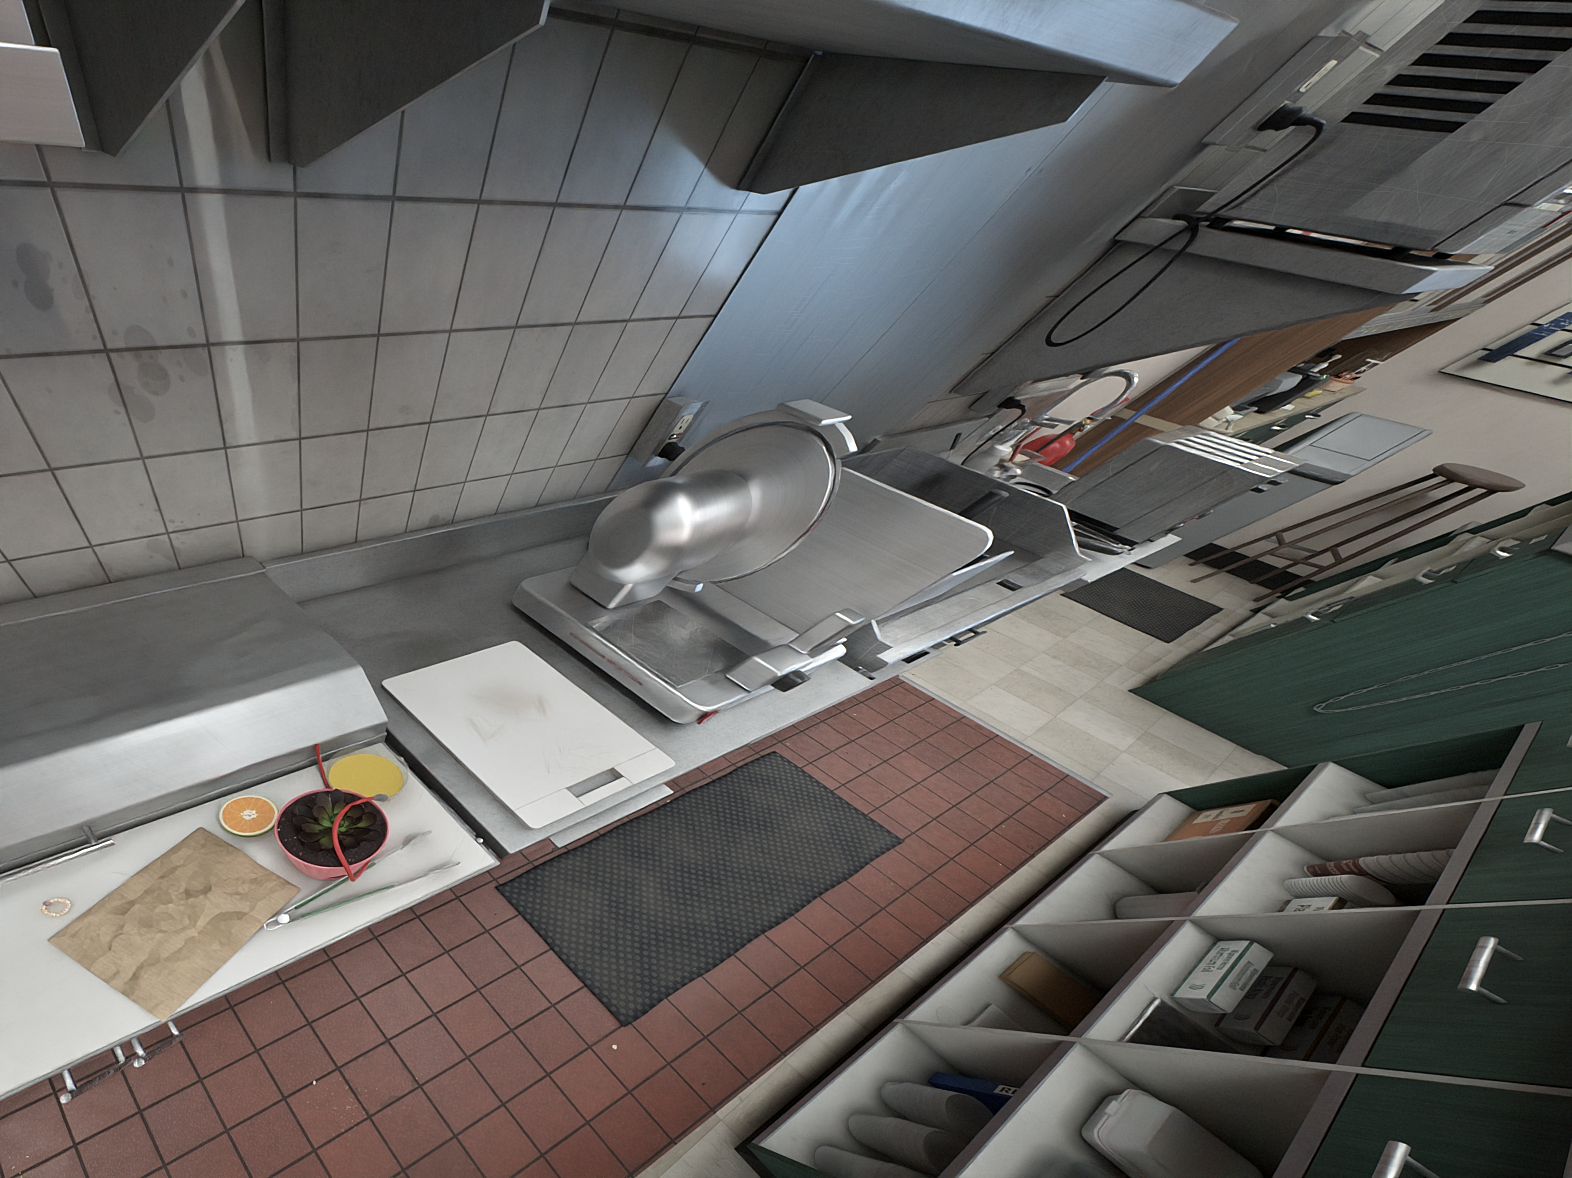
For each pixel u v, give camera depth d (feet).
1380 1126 2.104
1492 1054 2.163
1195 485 3.626
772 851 5.401
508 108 1.393
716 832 5.483
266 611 2.203
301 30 1.078
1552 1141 1.841
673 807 5.629
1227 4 2.025
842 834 5.604
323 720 2.032
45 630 2.025
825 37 1.288
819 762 6.234
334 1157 3.627
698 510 2.041
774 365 2.818
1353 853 4.085
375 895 1.876
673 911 4.910
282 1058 3.955
